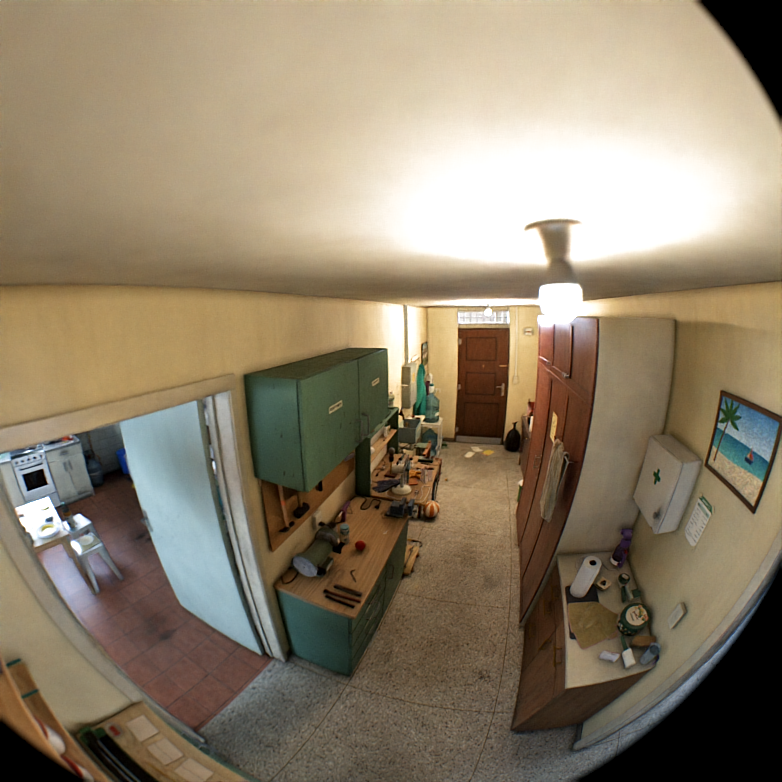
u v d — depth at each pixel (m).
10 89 0.051
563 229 0.317
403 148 0.198
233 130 0.163
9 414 0.437
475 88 0.118
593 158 0.155
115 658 0.960
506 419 4.631
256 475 1.259
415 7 0.069
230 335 1.164
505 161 0.198
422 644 1.403
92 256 0.401
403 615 1.724
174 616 1.583
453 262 0.699
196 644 1.352
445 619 1.604
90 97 0.092
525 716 0.445
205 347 1.049
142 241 0.380
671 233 0.245
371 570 1.430
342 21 0.081
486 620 1.486
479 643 1.285
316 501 1.721
